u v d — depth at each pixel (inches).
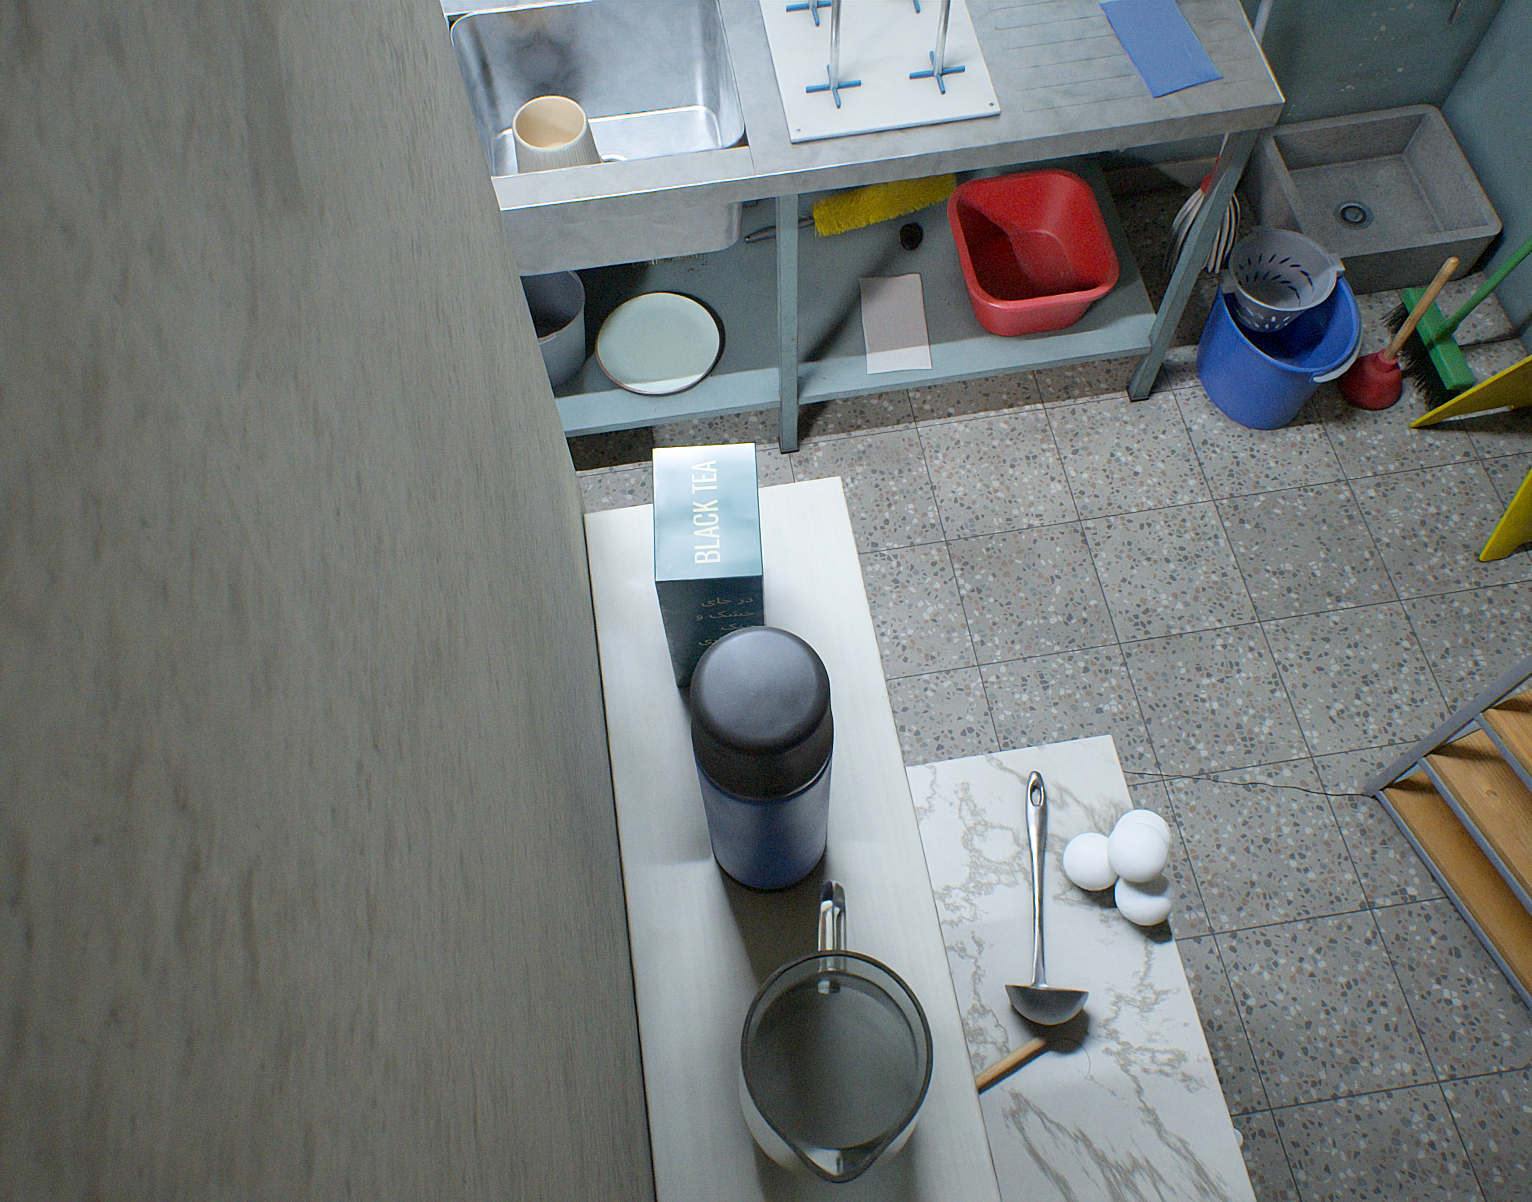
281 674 9.25
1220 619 107.70
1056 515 112.54
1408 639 106.62
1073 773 65.79
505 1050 15.29
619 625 36.97
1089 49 89.71
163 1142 6.52
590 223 90.51
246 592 8.80
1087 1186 57.19
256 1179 7.58
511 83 97.66
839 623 36.89
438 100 21.91
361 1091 9.71
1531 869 87.85
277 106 11.59
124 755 6.67
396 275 15.77
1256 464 114.59
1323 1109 90.48
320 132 13.05
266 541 9.37
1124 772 101.73
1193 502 112.91
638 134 100.79
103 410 7.05
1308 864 98.23
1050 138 86.10
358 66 15.54
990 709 104.32
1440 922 96.18
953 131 86.45
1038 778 65.13
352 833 10.40
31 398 6.29
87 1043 5.92
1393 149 128.54
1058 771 65.85
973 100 87.06
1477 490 112.99
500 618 19.75
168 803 7.10
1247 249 112.44
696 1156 30.60
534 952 18.34
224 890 7.69
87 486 6.72
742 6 92.28
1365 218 125.73
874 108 86.89
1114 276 107.09
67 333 6.78
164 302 8.16
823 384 109.78
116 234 7.61
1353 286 121.44
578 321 105.01
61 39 7.32
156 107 8.60
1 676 5.65
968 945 61.94
